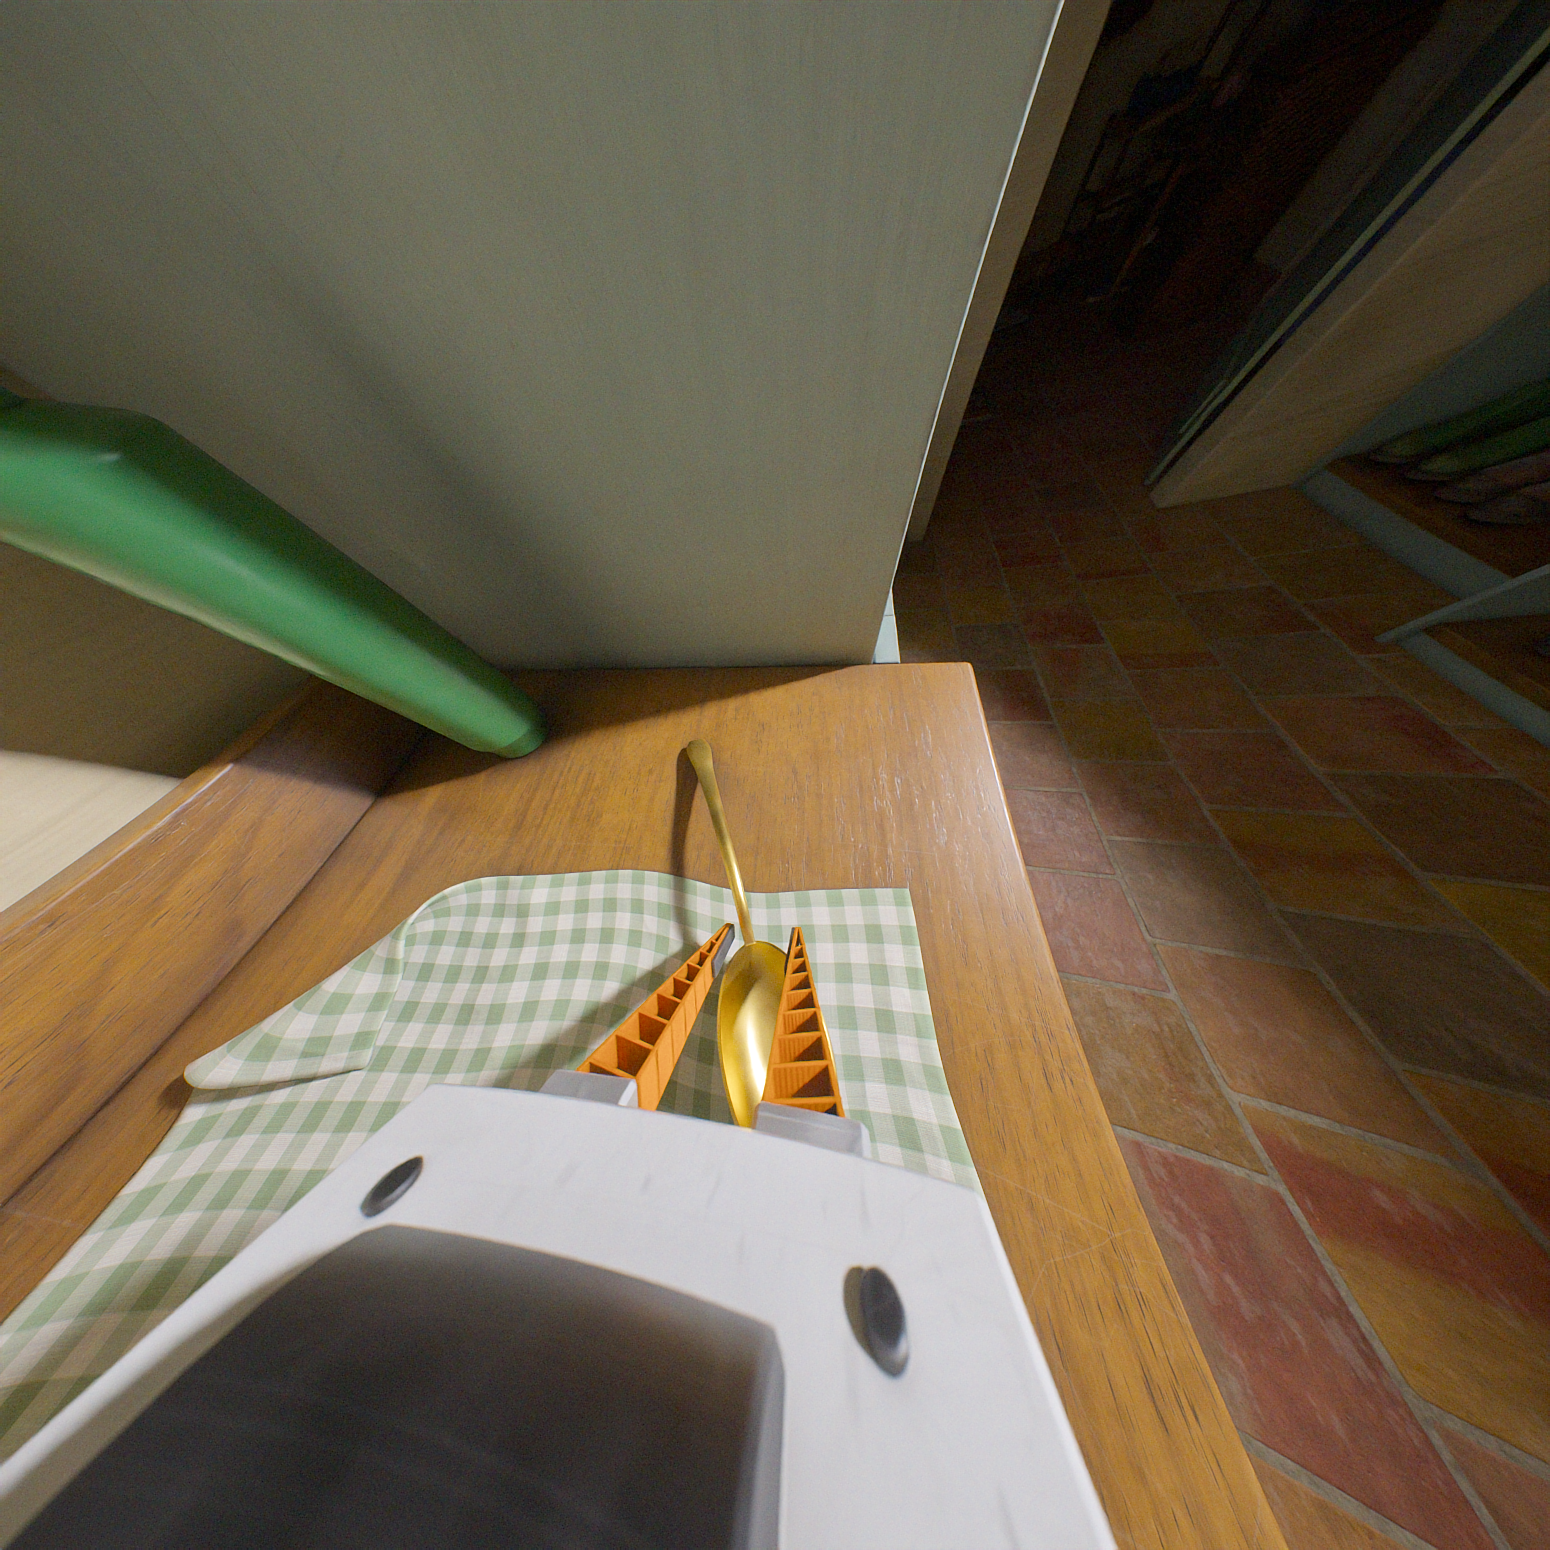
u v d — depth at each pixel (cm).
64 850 20.9
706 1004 18.3
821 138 10.9
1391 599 121.4
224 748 23.1
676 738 27.3
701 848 22.5
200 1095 20.0
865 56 10.3
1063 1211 14.1
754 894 20.5
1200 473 148.0
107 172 14.1
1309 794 97.5
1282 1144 71.9
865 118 10.7
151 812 21.1
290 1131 18.9
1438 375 128.4
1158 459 164.9
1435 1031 77.3
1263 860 91.6
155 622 22.5
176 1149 19.3
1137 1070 76.8
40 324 17.8
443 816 26.8
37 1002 19.2
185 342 17.1
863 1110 15.7
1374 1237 67.9
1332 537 136.1
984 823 20.8
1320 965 82.1
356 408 17.6
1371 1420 62.4
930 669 27.0
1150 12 247.6
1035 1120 15.1
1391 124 186.5
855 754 24.3
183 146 13.3
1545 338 124.9
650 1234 5.8
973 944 18.0
